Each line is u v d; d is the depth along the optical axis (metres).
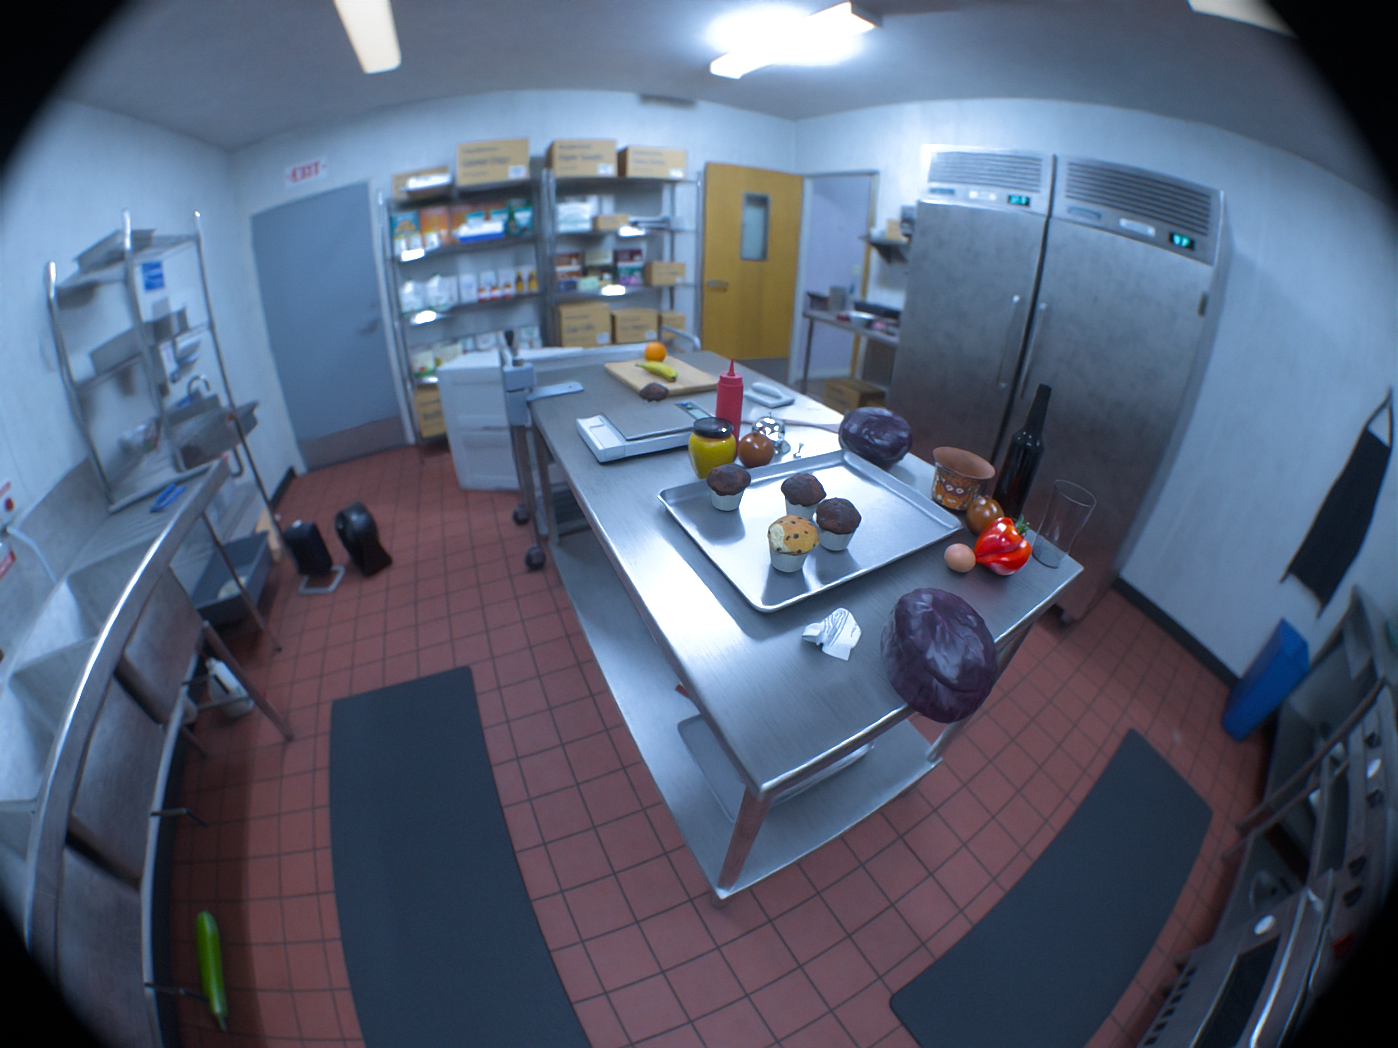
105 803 0.292
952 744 1.358
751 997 0.766
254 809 0.948
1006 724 1.398
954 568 0.665
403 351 2.869
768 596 0.631
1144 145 1.014
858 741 0.454
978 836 1.072
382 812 1.076
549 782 1.260
